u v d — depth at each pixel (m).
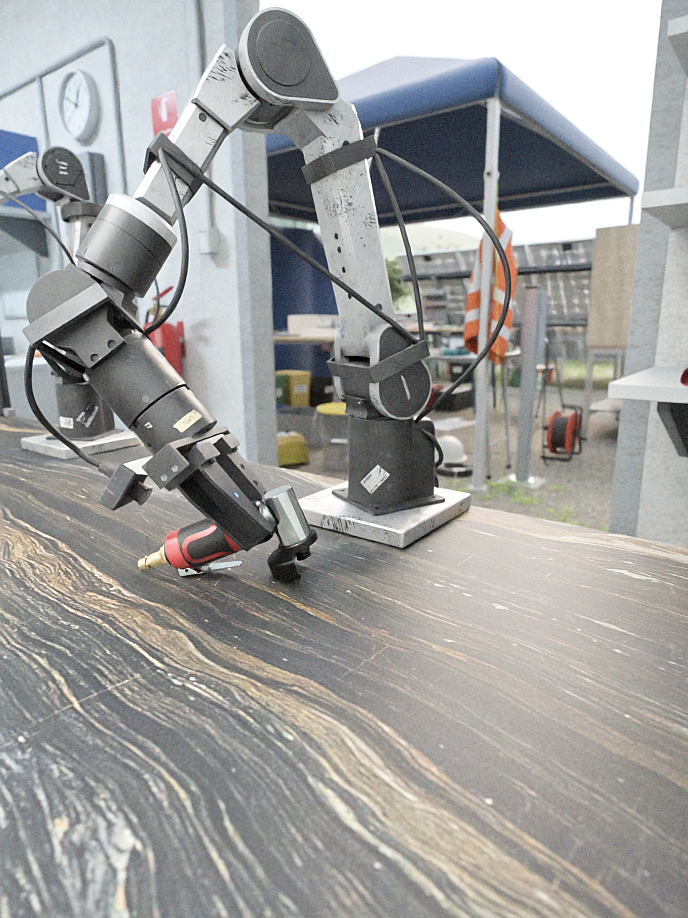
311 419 4.165
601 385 7.358
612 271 3.983
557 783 0.260
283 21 0.435
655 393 0.924
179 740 0.289
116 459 0.882
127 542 0.550
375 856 0.226
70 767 0.273
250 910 0.206
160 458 0.390
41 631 0.393
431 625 0.394
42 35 2.428
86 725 0.301
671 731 0.291
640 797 0.251
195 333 2.189
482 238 2.918
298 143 0.523
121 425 2.622
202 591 0.448
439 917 0.202
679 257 1.205
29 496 0.700
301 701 0.318
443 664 0.350
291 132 0.514
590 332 4.141
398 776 0.265
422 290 9.159
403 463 0.580
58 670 0.349
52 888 0.215
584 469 3.504
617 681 0.331
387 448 0.569
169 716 0.307
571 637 0.377
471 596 0.434
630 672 0.339
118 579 0.471
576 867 0.220
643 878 0.215
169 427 0.435
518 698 0.318
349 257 0.522
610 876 0.216
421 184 5.834
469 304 2.979
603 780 0.261
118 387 0.433
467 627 0.391
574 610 0.412
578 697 0.318
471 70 2.731
